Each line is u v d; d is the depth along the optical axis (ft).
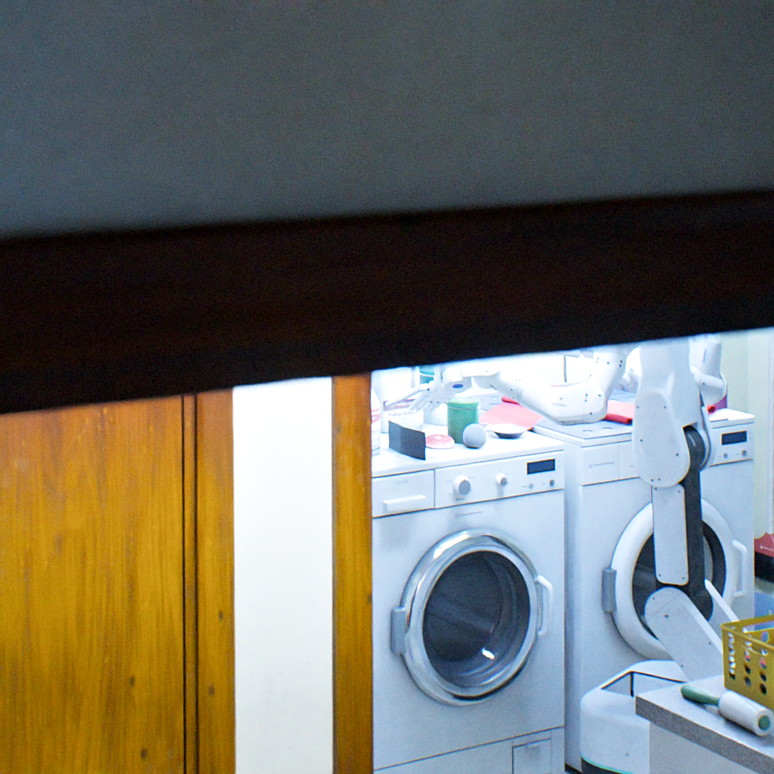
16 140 2.336
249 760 7.862
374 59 2.592
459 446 17.809
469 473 17.427
